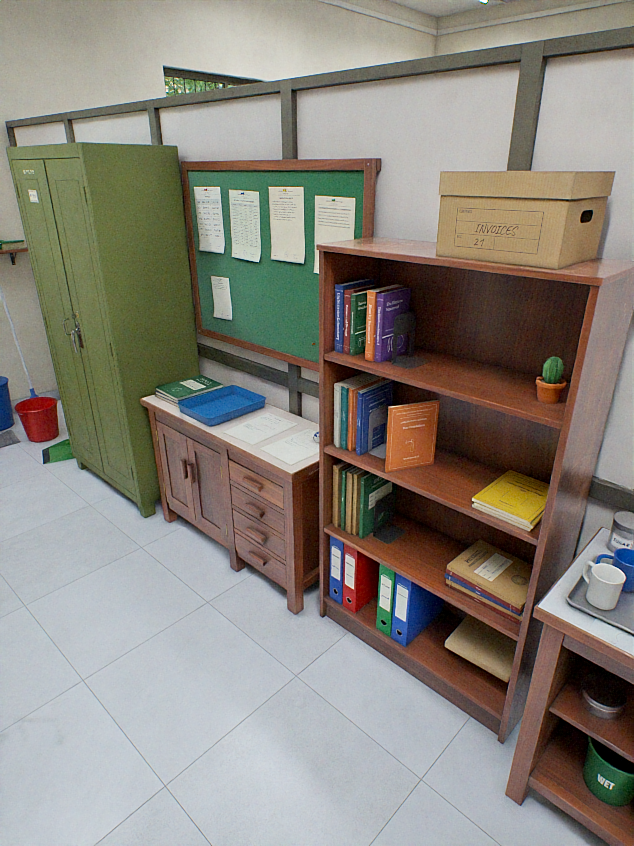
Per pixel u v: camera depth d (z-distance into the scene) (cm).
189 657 228.4
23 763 187.5
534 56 150.2
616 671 136.9
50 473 366.9
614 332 145.1
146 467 308.5
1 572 276.6
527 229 136.1
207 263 278.9
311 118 211.4
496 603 182.7
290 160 218.8
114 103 446.5
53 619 247.7
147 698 210.7
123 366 280.2
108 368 287.4
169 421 277.8
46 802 176.0
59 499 338.0
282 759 188.9
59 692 213.1
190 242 282.1
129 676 219.8
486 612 184.1
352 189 203.4
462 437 203.1
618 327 146.5
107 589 265.4
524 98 155.1
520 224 136.9
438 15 685.8
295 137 218.8
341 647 233.3
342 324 192.2
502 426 190.1
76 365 316.5
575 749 177.1
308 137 215.2
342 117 201.6
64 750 191.8
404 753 190.9
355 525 220.5
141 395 292.7
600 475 176.1
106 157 244.6
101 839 166.4
